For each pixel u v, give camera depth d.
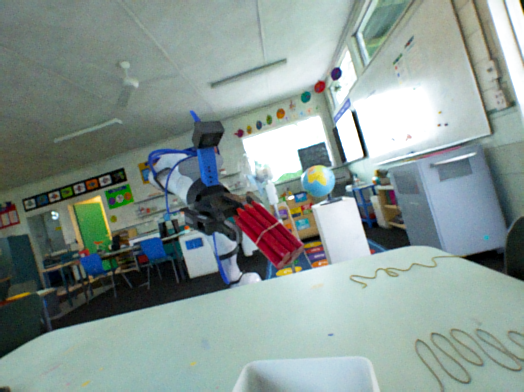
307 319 0.474
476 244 1.847
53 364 0.587
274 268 3.151
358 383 0.247
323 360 0.257
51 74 2.915
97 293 4.681
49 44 2.491
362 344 0.366
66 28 2.365
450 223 1.865
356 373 0.247
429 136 2.501
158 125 5.312
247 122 6.030
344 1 3.075
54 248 8.868
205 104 4.923
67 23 2.315
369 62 3.255
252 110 5.980
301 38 3.602
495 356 0.287
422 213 2.013
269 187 2.094
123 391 0.413
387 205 3.448
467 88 1.898
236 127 6.064
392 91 2.928
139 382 0.425
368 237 3.386
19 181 6.414
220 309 0.633
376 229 3.678
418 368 0.299
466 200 1.850
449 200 1.863
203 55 3.358
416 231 2.197
